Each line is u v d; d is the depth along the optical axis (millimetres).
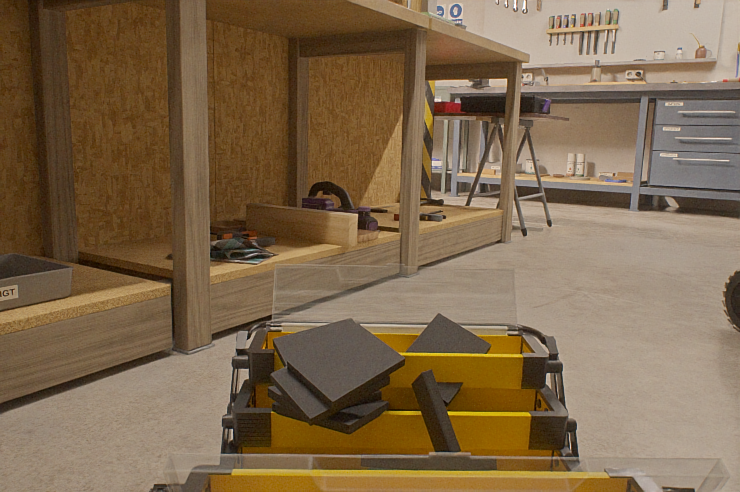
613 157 5210
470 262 2502
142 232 1896
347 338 831
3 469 898
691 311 1857
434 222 2455
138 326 1285
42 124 1569
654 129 4431
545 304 1890
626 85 4418
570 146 5386
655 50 4909
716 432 1077
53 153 1589
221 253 1631
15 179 1561
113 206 1802
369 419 778
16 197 1568
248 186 2256
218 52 2065
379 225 2329
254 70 2214
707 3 4680
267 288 1608
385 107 2969
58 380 1150
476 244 2736
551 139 5466
